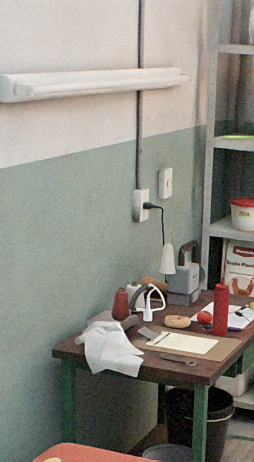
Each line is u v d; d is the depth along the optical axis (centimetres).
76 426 320.8
